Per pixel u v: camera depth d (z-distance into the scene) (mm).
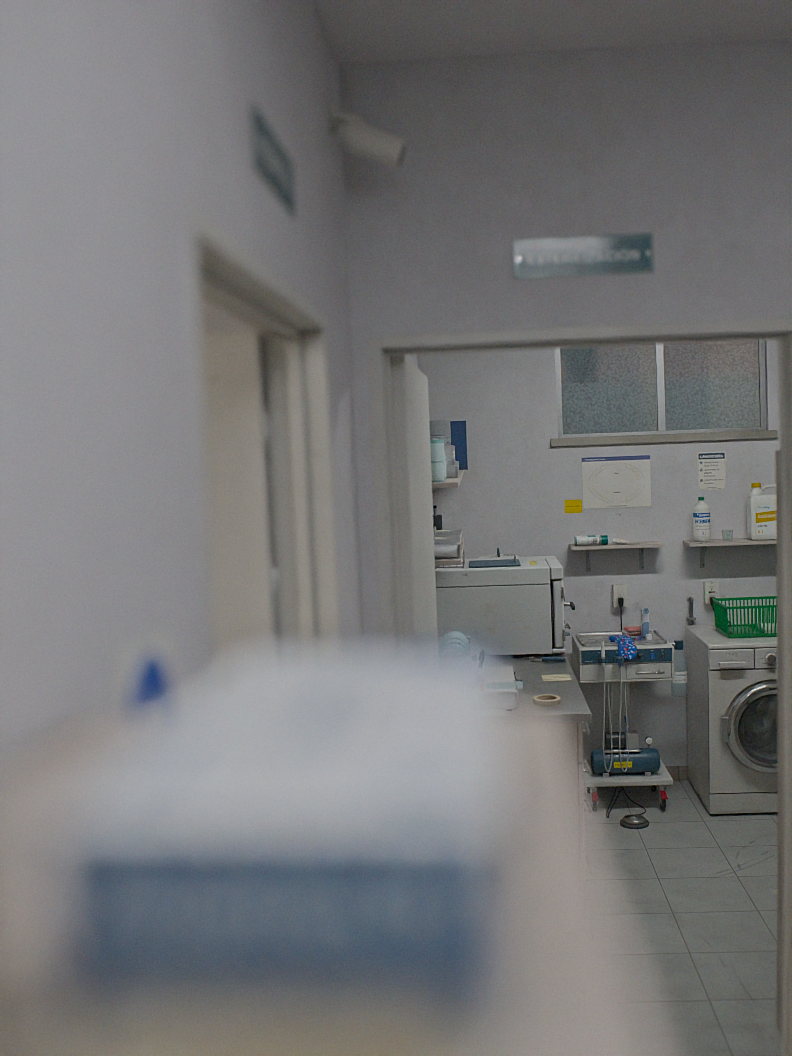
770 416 5443
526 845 435
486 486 5573
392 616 2509
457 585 4629
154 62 947
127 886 292
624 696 5126
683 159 2373
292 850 288
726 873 4381
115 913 293
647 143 2375
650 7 2134
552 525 5565
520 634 4627
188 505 1020
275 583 2066
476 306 2431
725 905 4078
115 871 292
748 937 3802
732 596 5530
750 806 5031
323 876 288
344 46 2293
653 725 5612
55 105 712
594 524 5550
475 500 5583
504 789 508
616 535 5546
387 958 288
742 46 2343
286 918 289
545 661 4536
